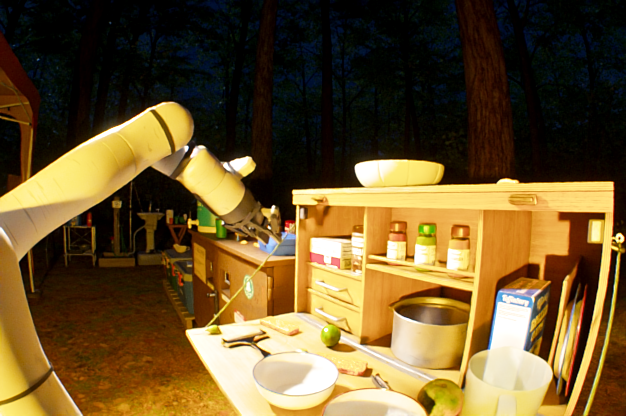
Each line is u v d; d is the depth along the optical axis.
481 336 0.499
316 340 0.725
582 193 0.319
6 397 0.115
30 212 0.216
